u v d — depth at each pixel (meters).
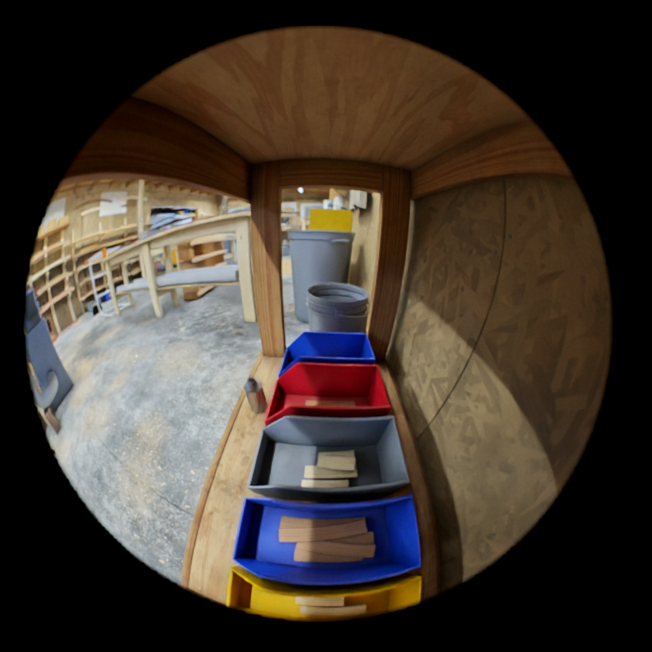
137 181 1.959
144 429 0.433
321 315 0.799
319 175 0.392
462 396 0.247
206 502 0.195
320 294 1.000
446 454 0.241
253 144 0.258
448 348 0.313
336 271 1.158
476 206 0.189
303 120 0.185
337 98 0.118
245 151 0.285
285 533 0.169
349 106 0.137
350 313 0.774
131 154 0.053
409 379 0.480
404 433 0.383
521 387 0.120
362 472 0.299
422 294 0.433
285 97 0.114
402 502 0.172
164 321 1.314
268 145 0.275
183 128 0.103
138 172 0.081
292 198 6.470
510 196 0.106
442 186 0.249
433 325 0.378
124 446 0.310
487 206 0.163
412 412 0.429
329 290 1.013
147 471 0.284
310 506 0.161
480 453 0.156
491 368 0.187
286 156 0.348
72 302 1.055
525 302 0.125
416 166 0.319
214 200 6.089
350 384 0.478
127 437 0.355
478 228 0.201
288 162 0.373
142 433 0.412
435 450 0.281
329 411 0.329
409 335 0.507
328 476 0.288
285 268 3.363
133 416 0.459
